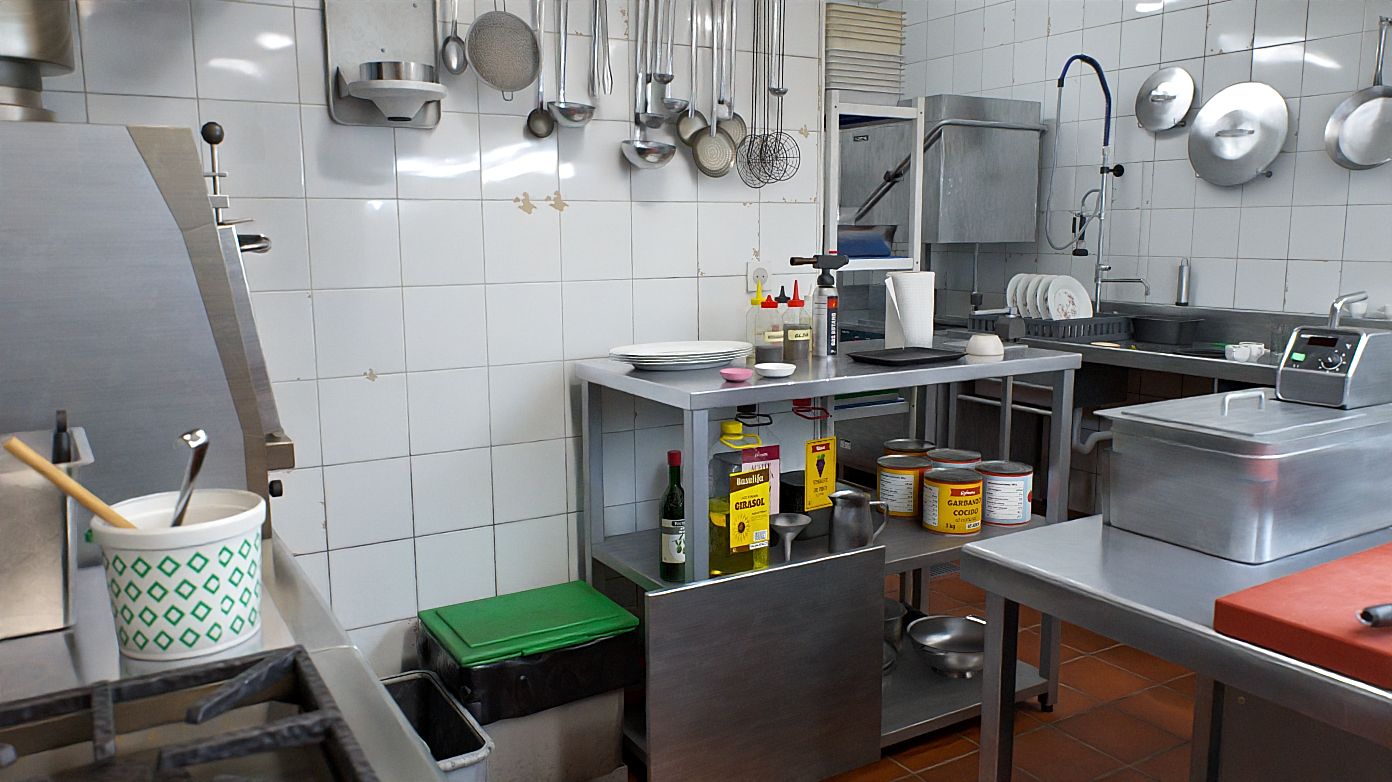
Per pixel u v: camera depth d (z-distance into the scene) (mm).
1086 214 4527
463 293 2526
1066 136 4860
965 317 5290
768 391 2259
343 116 2326
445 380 2531
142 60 2116
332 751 961
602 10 2535
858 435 5171
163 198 1452
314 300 2350
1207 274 4314
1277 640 1292
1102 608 1506
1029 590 1621
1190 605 1457
